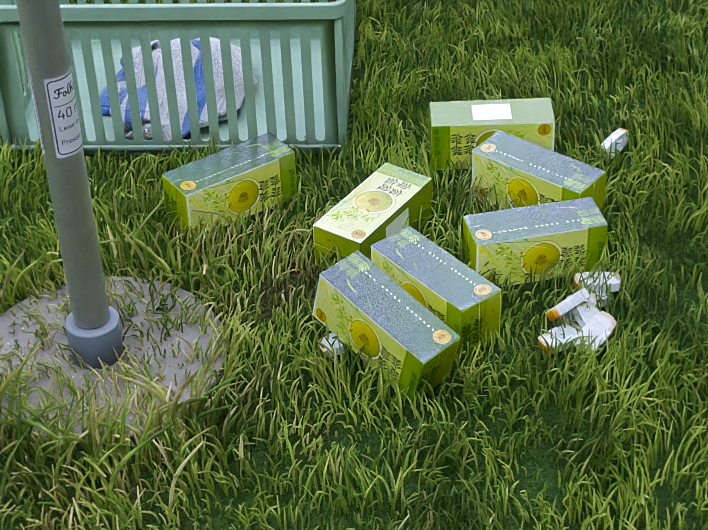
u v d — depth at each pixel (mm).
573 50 2438
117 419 1833
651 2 2633
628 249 2084
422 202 2114
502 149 2149
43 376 1896
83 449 1770
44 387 1881
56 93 1680
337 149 2271
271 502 1732
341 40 2165
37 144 2271
